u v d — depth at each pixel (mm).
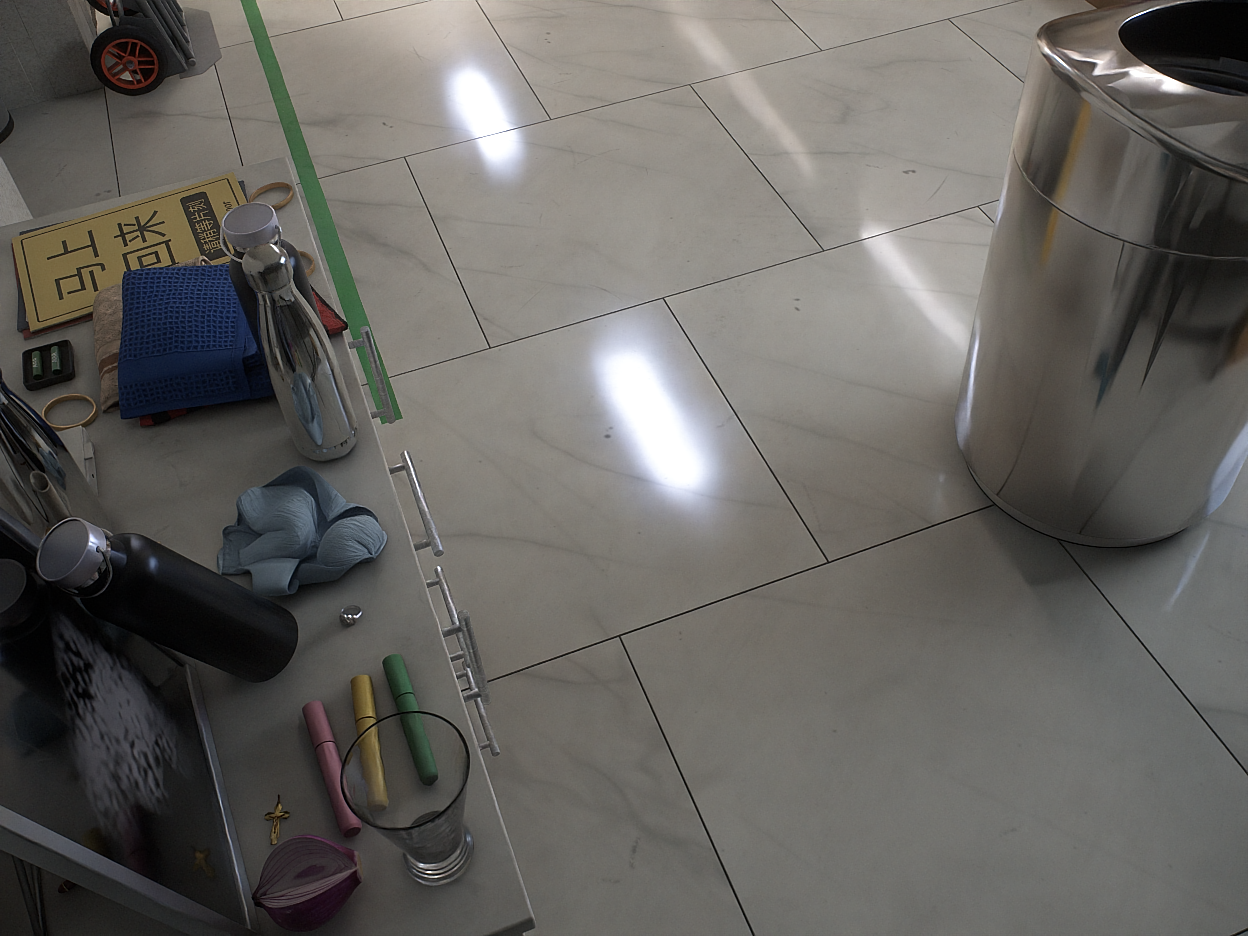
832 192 2879
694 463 2312
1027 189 1761
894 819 1802
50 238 1556
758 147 3025
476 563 2177
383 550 1184
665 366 2501
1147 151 1545
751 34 3410
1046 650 1986
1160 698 1914
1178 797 1801
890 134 3031
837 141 3023
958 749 1874
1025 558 2115
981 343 2036
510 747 1921
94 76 3379
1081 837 1767
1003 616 2036
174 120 3271
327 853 920
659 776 1872
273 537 1152
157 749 940
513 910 933
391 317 2657
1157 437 1871
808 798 1833
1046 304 1812
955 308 2572
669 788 1857
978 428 2117
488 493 2290
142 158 3151
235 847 968
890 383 2429
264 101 3312
